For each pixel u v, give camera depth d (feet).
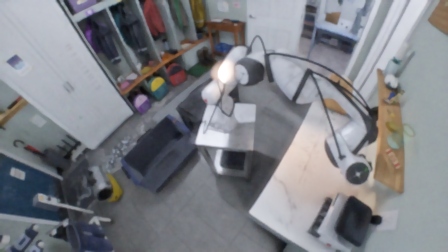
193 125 5.523
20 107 3.469
